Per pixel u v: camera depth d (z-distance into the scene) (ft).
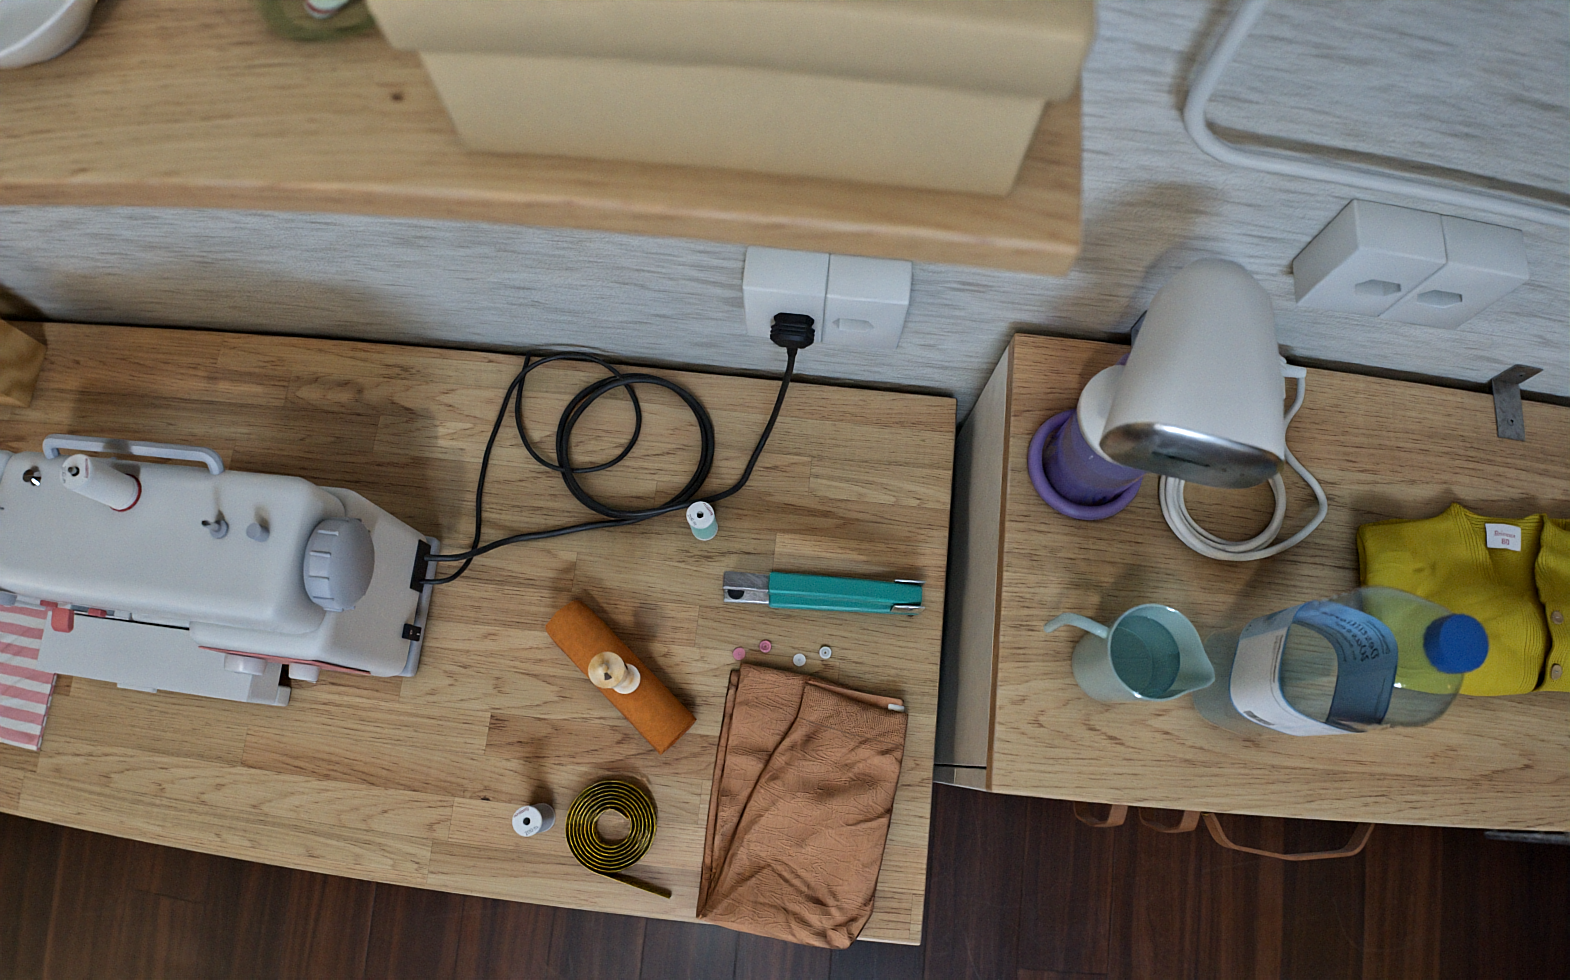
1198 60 1.599
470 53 0.981
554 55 0.951
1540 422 2.581
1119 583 2.453
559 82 1.021
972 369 3.013
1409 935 5.010
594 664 2.443
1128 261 2.289
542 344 3.165
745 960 4.969
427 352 3.146
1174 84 1.669
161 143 1.171
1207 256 2.221
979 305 2.596
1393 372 2.673
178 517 2.088
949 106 1.001
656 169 1.161
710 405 3.113
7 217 2.502
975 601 2.791
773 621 2.948
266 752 2.833
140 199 1.200
